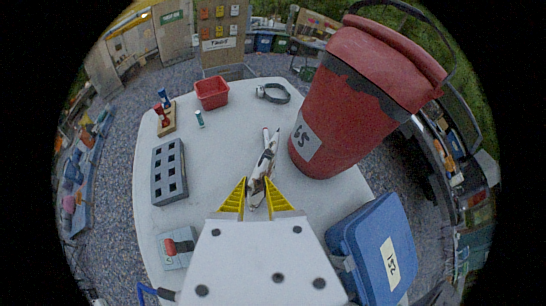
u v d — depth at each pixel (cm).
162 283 18.7
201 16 38.9
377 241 20.0
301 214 10.2
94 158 68.3
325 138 23.8
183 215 27.5
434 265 100.0
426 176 105.3
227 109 43.7
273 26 225.0
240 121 42.1
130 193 82.8
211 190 31.5
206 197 30.5
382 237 20.5
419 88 8.0
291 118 46.7
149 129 34.9
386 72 9.6
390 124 16.1
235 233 7.3
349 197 37.6
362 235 20.1
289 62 245.9
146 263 19.5
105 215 62.2
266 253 6.1
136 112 122.4
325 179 38.4
